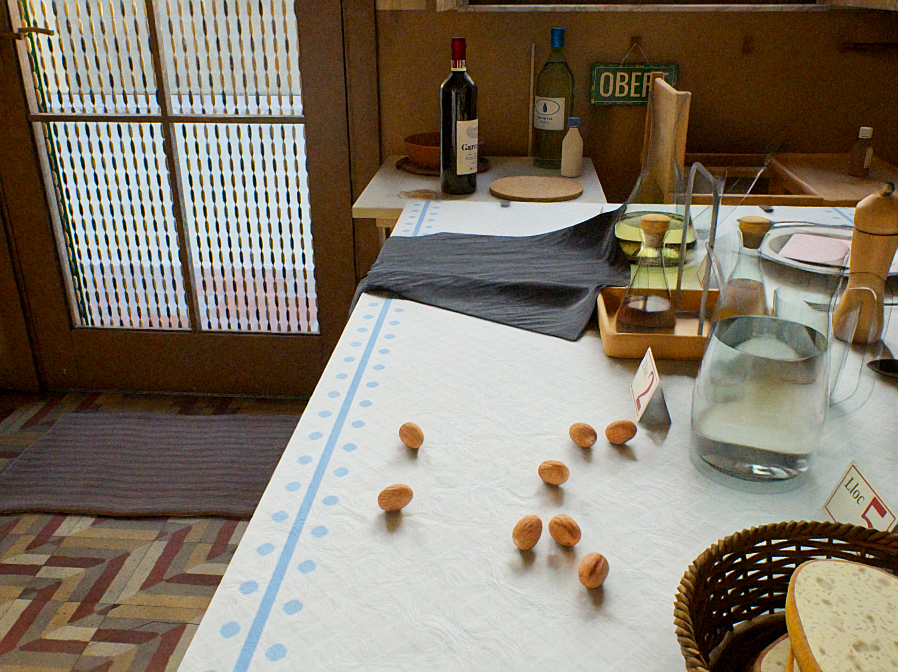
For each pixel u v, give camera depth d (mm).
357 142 2096
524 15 1958
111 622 1598
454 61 1618
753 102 1995
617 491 681
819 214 1440
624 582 580
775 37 1934
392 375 877
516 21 1965
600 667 510
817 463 718
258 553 611
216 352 2386
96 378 2453
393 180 1823
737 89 1986
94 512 1911
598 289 1019
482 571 592
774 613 546
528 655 519
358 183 2138
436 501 670
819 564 490
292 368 2388
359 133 2087
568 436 762
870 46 1850
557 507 661
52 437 2214
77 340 2407
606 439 756
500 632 537
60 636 1566
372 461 724
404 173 1885
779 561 540
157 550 1796
